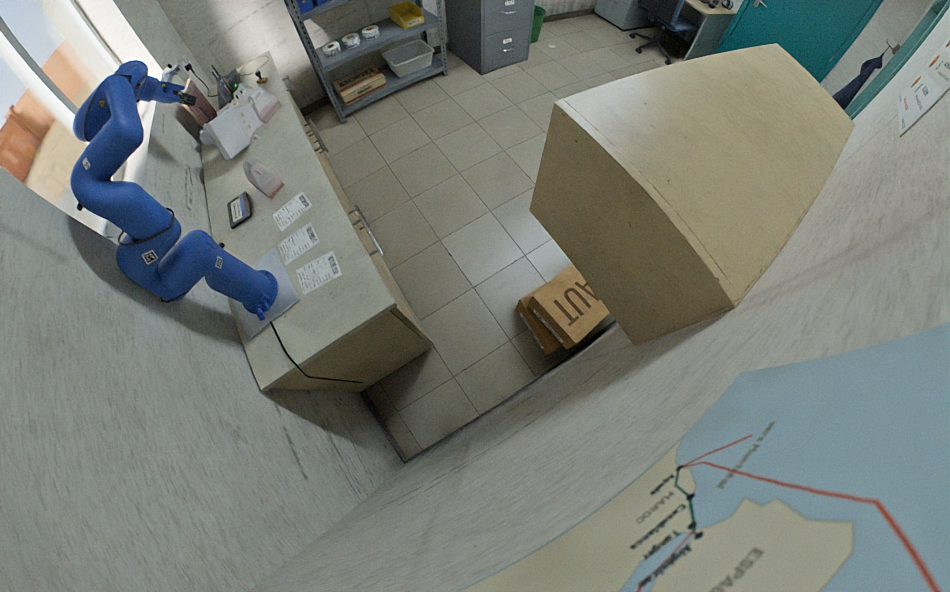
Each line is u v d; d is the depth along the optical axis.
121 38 0.471
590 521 0.151
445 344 1.633
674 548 0.089
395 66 1.960
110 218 0.308
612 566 0.102
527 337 1.646
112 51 0.477
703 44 2.079
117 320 0.345
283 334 0.759
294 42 1.560
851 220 0.196
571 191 0.518
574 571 0.114
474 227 1.826
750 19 1.698
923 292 0.062
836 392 0.086
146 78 0.437
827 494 0.053
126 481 0.217
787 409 0.110
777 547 0.053
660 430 0.210
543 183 0.582
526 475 0.312
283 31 1.438
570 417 0.437
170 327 0.497
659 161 0.384
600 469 0.218
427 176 1.931
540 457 0.345
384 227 1.826
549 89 2.193
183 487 0.317
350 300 0.788
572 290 1.334
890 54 0.672
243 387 0.662
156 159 0.632
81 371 0.225
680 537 0.093
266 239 0.841
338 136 2.050
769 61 0.524
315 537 0.535
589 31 2.517
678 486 0.128
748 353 0.204
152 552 0.182
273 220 0.860
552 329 1.406
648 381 0.343
